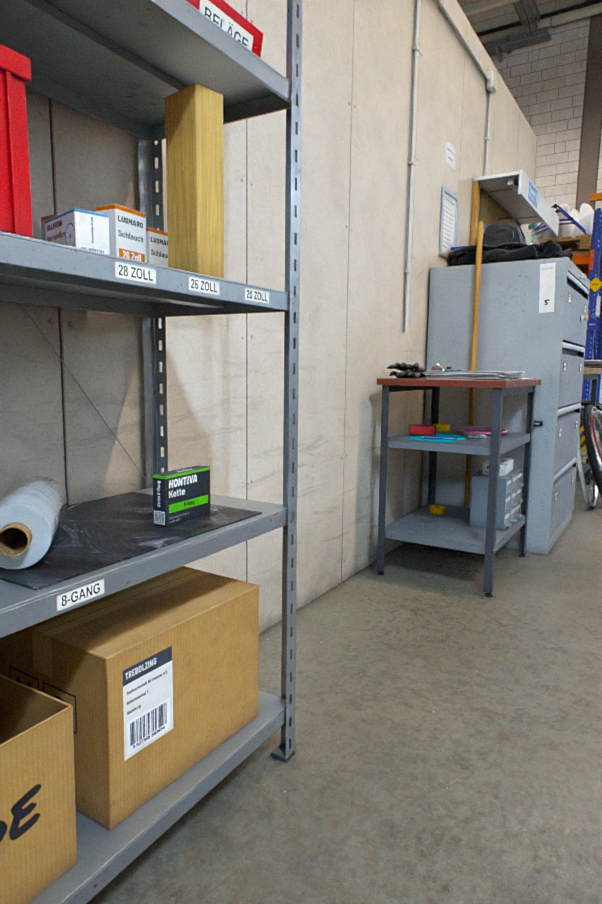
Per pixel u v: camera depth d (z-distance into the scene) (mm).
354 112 2197
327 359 2167
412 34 2574
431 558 2727
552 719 1484
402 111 2550
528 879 1022
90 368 1292
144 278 866
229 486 1735
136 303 1356
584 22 7320
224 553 1740
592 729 1447
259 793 1213
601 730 1444
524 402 2785
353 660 1764
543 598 2268
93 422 1310
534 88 7662
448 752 1350
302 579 2135
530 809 1182
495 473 2211
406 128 2598
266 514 1193
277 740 1384
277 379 1903
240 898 977
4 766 778
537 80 7636
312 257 2026
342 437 2313
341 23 2071
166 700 1033
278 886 1000
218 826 1126
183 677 1064
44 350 1196
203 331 1590
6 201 739
